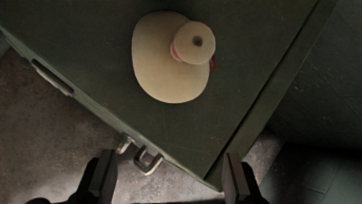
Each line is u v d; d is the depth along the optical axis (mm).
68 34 374
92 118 1220
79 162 1195
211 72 441
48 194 1147
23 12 355
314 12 516
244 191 140
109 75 390
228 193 157
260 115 468
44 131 1152
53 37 367
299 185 1262
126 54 399
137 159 601
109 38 392
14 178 1104
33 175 1130
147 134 405
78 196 127
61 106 1178
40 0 362
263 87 475
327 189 1125
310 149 1355
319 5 521
